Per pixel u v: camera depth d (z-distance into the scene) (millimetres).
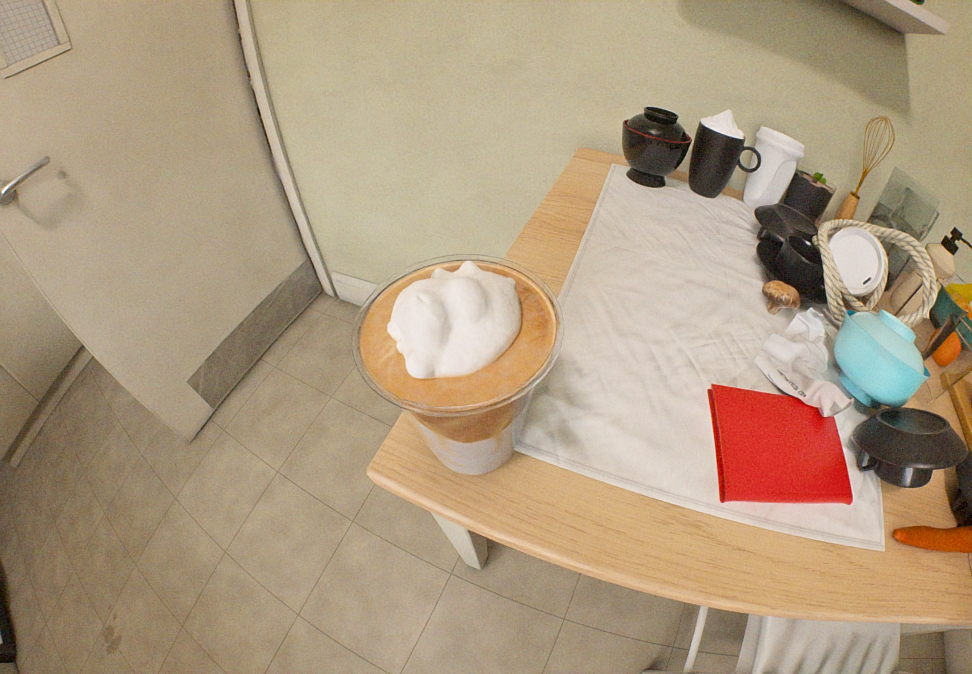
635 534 199
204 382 1002
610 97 557
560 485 224
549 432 250
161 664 480
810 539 175
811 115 391
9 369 700
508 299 152
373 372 146
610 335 309
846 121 355
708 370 281
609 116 585
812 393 226
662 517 205
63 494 738
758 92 421
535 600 735
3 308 641
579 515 210
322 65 702
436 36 579
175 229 765
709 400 259
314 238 1232
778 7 293
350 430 1047
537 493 221
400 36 598
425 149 800
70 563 573
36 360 857
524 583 764
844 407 215
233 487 899
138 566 665
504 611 719
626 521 205
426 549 822
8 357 691
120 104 456
